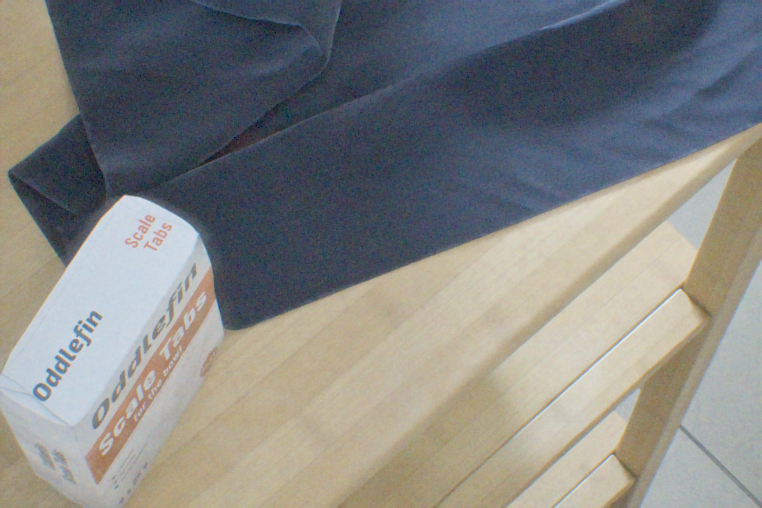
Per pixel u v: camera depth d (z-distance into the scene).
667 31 0.770
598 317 1.066
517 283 0.725
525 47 0.752
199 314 0.655
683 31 0.772
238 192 0.733
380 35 0.771
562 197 0.740
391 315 0.718
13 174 0.734
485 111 0.753
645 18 0.765
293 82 0.751
